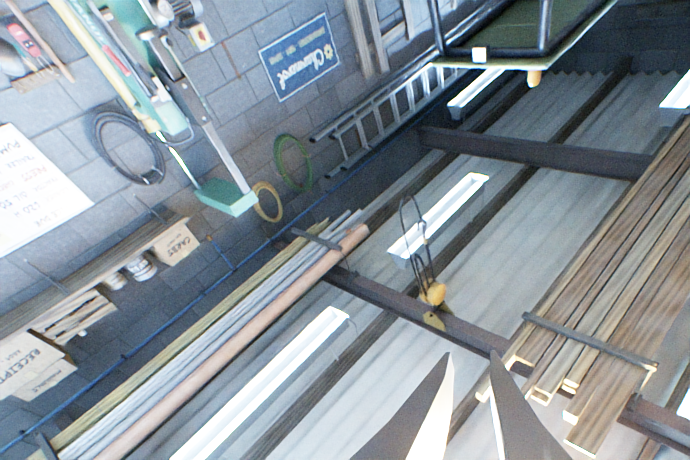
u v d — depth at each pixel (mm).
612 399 1806
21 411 2906
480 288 3436
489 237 3739
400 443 93
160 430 3270
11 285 2575
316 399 3021
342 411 3014
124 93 2409
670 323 1966
